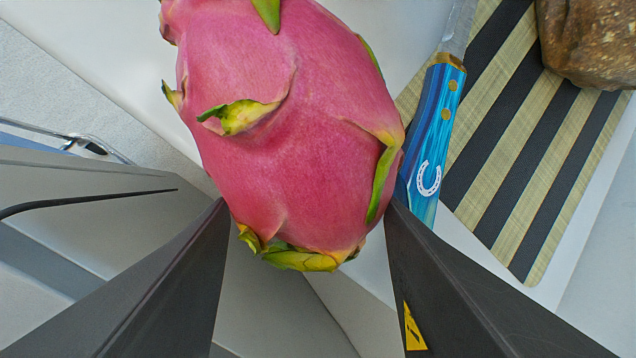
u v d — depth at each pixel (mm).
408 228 75
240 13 63
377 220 90
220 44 62
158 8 116
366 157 70
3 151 250
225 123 57
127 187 413
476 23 176
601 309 262
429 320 64
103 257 208
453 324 55
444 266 59
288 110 60
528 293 186
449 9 170
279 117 60
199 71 64
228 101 61
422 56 162
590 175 211
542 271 190
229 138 65
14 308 143
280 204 69
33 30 102
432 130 139
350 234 79
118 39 111
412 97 157
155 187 542
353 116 64
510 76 185
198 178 1000
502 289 53
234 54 61
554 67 181
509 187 181
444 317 58
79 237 210
